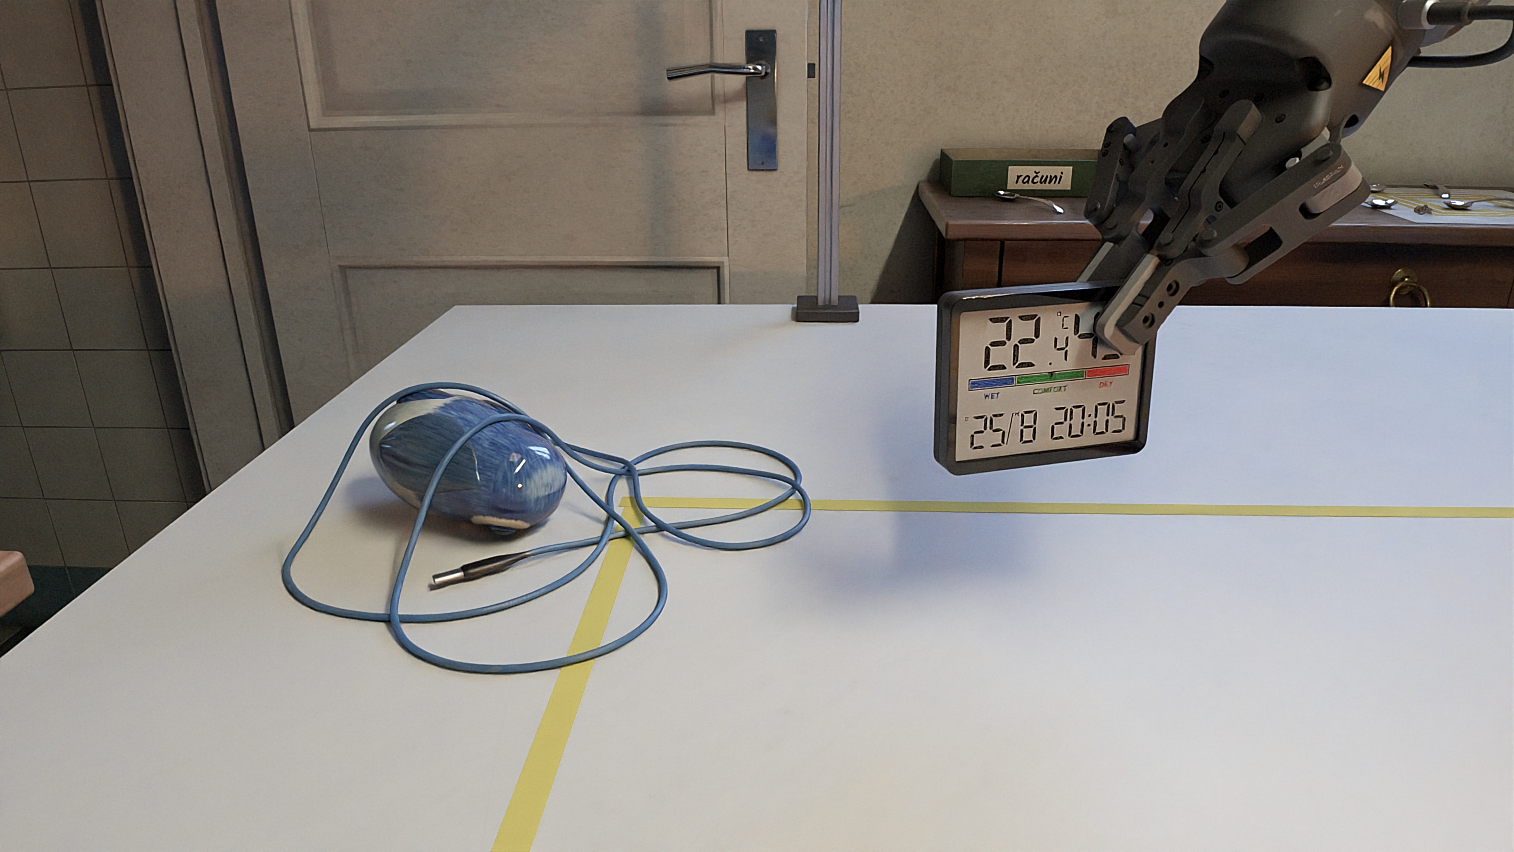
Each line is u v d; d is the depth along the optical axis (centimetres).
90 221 159.6
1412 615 44.4
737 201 133.0
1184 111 40.1
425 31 128.7
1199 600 46.1
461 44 128.9
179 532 53.8
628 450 64.1
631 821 33.4
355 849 32.2
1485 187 144.0
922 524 53.9
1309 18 35.9
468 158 134.1
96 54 149.3
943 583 48.0
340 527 54.2
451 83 130.9
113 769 35.7
